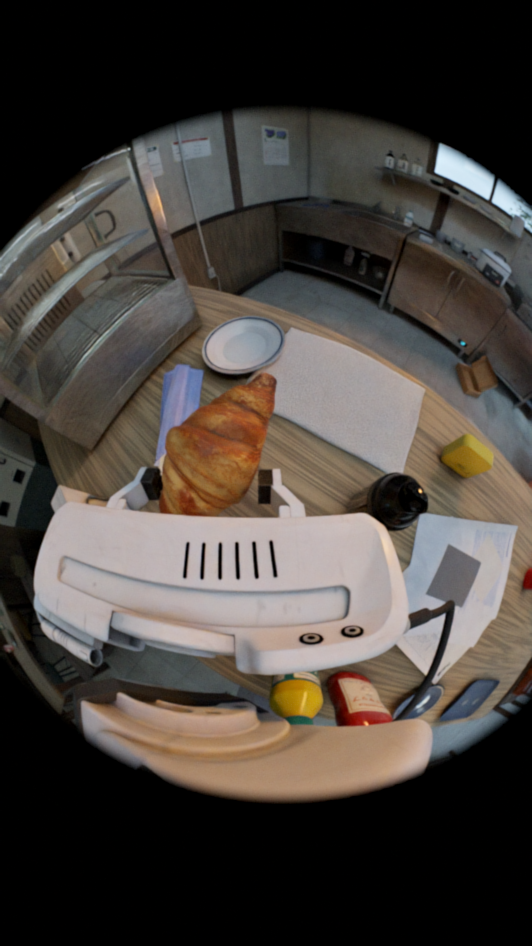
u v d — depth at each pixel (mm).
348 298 1750
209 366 370
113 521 91
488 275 710
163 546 87
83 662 465
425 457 333
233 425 125
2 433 433
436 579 267
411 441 339
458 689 159
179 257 1011
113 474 337
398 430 346
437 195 519
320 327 425
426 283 1130
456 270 848
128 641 62
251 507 318
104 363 277
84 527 83
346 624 65
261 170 673
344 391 370
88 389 273
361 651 50
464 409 1365
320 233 1260
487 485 311
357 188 893
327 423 352
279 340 388
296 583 81
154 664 844
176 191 520
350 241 1206
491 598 235
